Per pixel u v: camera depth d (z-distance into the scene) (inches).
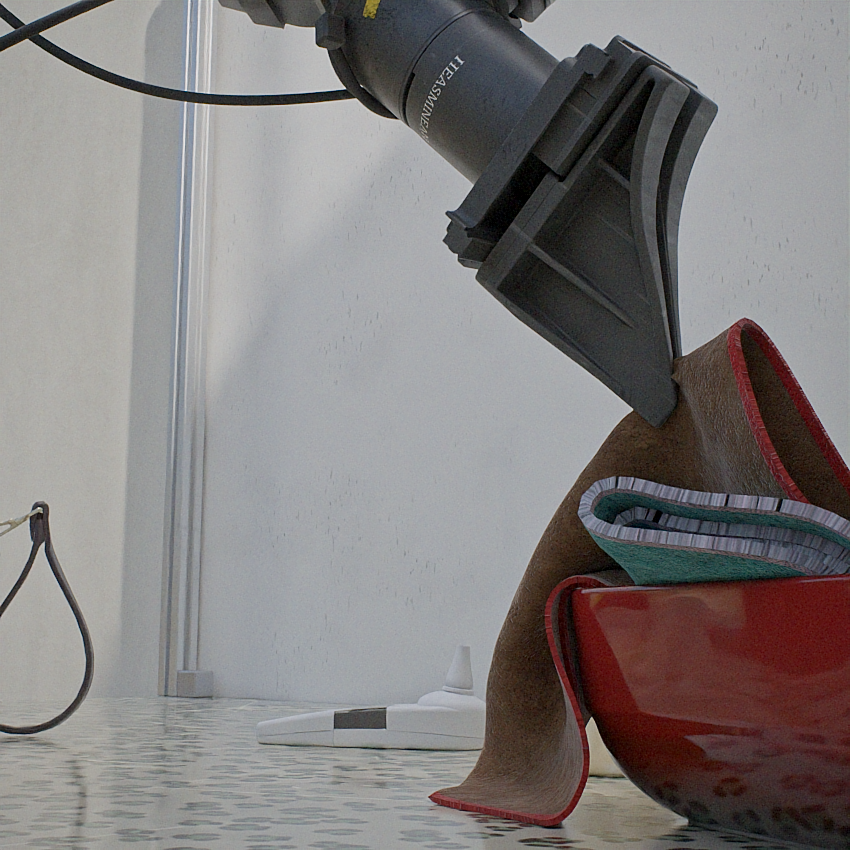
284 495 55.57
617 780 24.44
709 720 16.69
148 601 63.39
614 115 18.78
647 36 47.40
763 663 15.78
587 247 19.72
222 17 63.27
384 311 53.80
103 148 71.01
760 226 43.21
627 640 18.21
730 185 44.15
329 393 54.80
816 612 15.00
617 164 19.46
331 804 20.48
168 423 59.11
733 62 44.69
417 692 50.23
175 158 66.79
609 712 18.62
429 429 51.69
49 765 26.15
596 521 16.71
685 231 45.27
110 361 67.99
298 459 55.25
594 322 19.69
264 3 22.71
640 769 18.38
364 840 16.87
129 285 67.83
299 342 56.21
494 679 21.35
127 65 70.62
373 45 21.01
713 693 16.61
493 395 49.92
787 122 43.22
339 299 55.29
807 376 41.55
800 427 18.10
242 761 27.41
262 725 31.91
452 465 50.69
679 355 19.50
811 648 15.07
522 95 19.67
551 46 49.96
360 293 54.65
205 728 37.16
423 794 21.92
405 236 53.83
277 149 59.14
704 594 16.74
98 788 22.30
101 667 65.03
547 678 21.32
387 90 21.14
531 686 21.19
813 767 15.25
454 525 50.24
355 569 52.55
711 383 18.11
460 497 50.25
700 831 17.98
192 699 54.21
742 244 43.55
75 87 73.58
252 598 56.73
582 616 19.21
